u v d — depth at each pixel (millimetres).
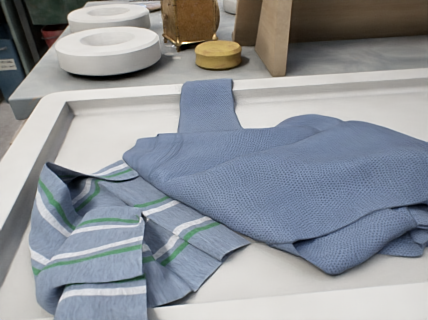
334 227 263
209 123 417
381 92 472
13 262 262
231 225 271
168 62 617
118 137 403
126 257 225
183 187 289
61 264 231
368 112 431
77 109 453
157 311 206
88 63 533
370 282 238
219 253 251
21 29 2301
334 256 240
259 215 265
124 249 230
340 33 668
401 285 215
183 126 414
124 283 216
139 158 340
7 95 2469
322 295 211
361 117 422
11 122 2277
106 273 216
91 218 281
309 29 652
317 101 460
